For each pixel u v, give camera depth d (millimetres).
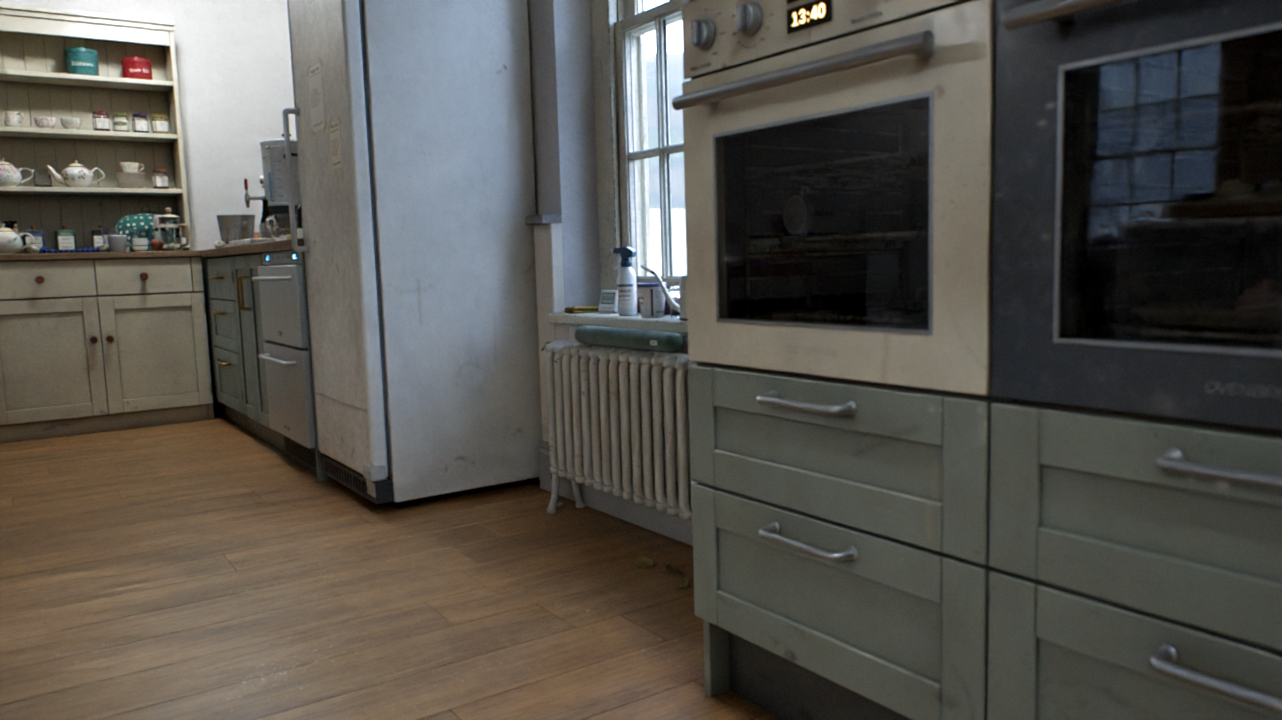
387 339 2973
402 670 1849
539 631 2022
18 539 2850
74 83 4859
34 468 3893
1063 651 1093
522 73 3168
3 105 4755
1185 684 974
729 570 1596
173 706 1726
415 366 3032
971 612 1186
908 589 1268
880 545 1302
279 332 3684
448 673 1829
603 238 3180
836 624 1396
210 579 2428
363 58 2873
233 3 5338
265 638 2030
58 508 3213
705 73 1529
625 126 3055
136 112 5092
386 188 2934
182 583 2404
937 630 1242
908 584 1267
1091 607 1052
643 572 2380
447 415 3108
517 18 3143
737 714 1631
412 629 2055
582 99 3132
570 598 2213
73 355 4622
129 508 3184
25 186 4833
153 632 2083
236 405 4602
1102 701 1059
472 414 3159
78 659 1949
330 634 2041
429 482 3090
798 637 1457
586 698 1708
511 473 3260
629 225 3093
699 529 1644
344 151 2920
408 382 3023
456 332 3104
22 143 4812
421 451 3066
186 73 5229
